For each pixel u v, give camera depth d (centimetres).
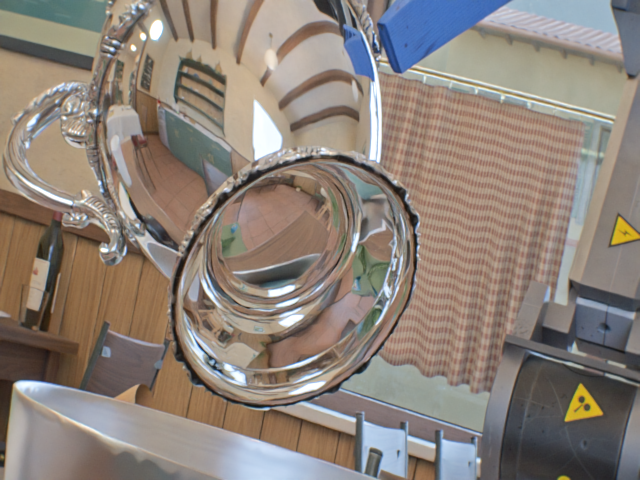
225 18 41.4
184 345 40.4
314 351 43.2
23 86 421.4
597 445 70.4
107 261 43.9
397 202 40.0
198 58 41.1
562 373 72.7
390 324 42.3
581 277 76.4
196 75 41.0
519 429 71.8
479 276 368.3
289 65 41.1
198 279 40.8
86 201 45.3
